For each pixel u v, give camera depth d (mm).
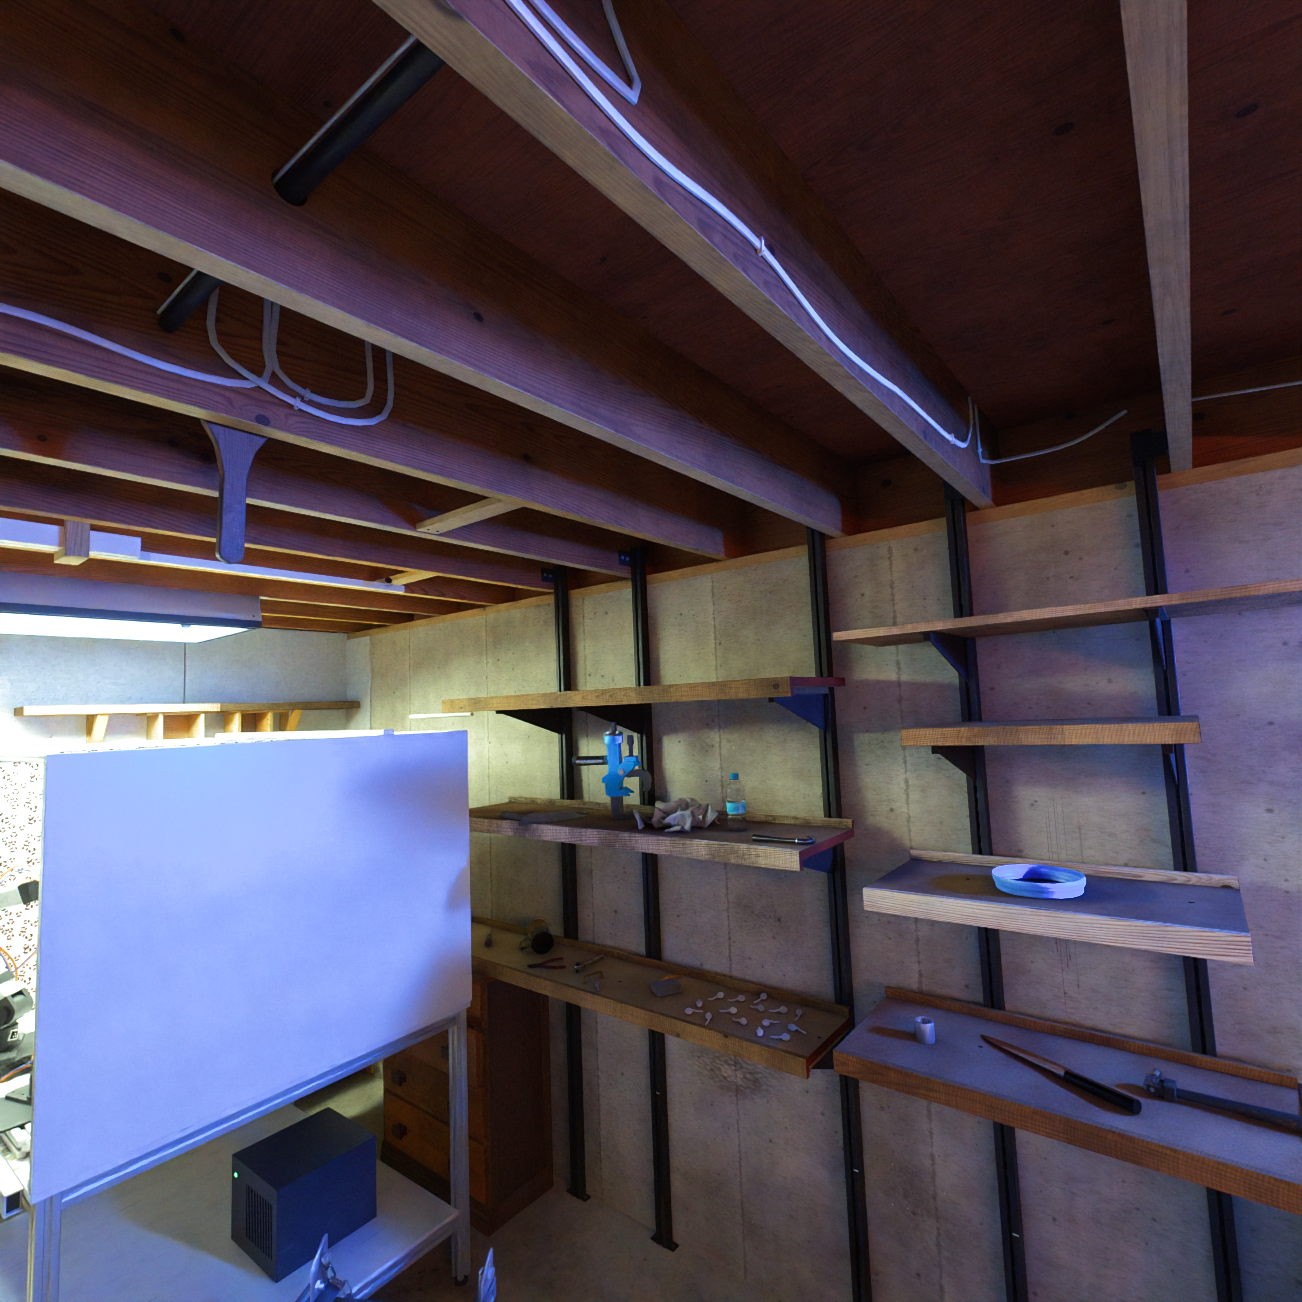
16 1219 2237
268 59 759
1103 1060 1502
